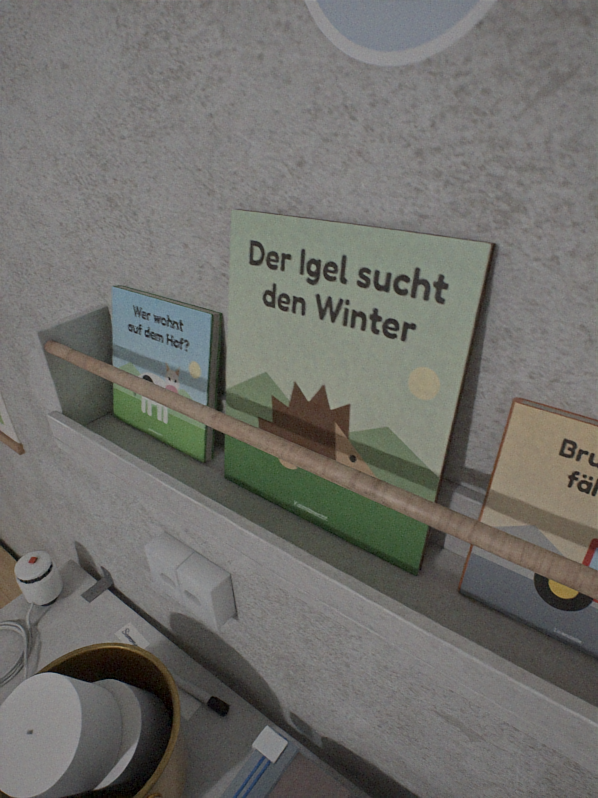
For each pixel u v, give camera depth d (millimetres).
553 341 289
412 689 533
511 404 312
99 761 589
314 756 734
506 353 309
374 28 271
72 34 413
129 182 452
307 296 361
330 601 351
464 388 338
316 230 341
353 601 334
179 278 468
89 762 572
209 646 845
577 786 441
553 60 230
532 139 250
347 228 327
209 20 330
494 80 249
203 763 729
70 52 424
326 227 336
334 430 381
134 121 414
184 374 481
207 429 485
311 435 396
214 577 665
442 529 278
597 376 282
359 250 326
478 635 331
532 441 304
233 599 697
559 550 309
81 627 931
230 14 319
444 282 299
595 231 251
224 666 845
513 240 278
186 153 395
